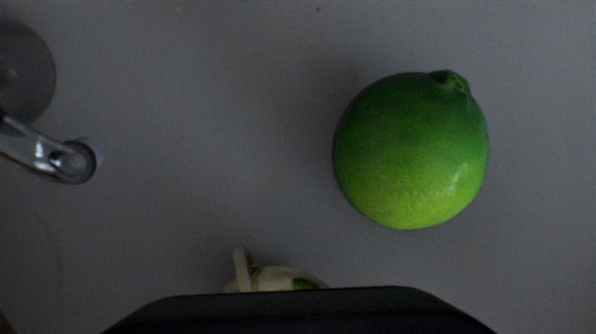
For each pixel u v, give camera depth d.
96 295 0.316
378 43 0.311
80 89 0.304
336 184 0.318
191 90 0.308
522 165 0.323
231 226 0.317
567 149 0.324
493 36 0.315
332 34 0.309
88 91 0.305
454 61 0.315
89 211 0.311
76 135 0.307
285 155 0.314
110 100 0.306
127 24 0.302
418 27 0.312
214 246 0.317
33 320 0.315
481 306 0.330
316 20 0.308
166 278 0.317
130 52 0.304
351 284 0.324
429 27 0.312
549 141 0.323
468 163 0.269
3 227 0.309
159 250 0.316
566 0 0.315
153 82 0.306
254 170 0.314
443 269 0.327
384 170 0.267
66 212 0.310
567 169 0.325
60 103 0.304
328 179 0.317
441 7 0.312
